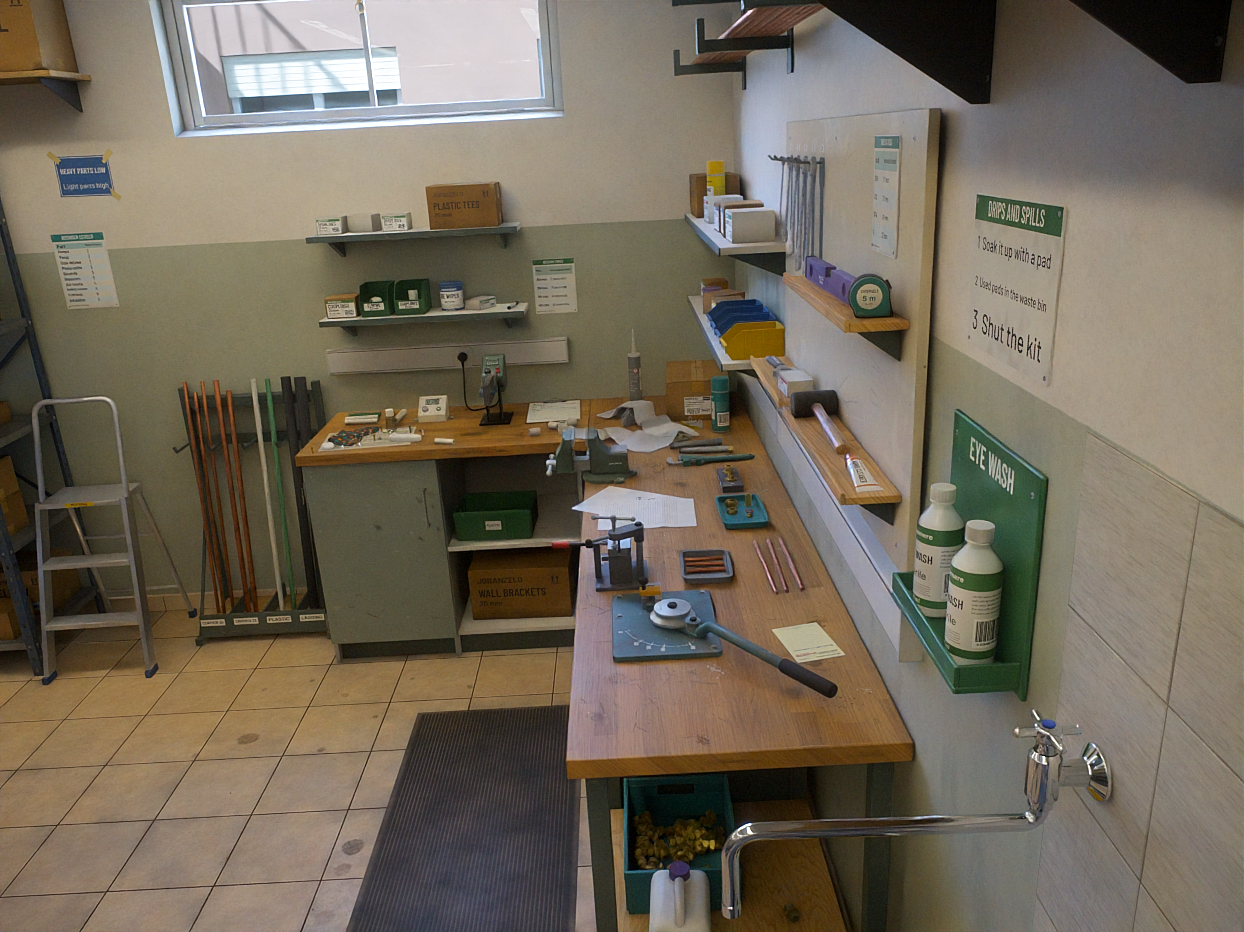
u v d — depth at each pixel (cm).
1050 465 110.1
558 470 307.3
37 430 373.5
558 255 387.1
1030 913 122.8
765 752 169.8
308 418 394.3
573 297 392.3
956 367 139.2
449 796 299.9
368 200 378.8
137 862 279.1
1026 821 101.9
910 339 150.6
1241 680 76.4
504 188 378.2
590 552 255.0
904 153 148.5
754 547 252.7
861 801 215.0
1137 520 90.7
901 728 173.8
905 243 150.5
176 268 386.1
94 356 397.2
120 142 370.2
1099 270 96.6
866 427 180.8
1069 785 99.9
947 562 134.5
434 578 369.0
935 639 126.7
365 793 303.9
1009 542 121.0
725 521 265.1
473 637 383.4
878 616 175.5
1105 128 93.9
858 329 150.4
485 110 378.5
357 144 371.9
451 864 271.2
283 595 424.2
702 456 320.2
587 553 254.5
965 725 143.6
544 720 336.5
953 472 140.4
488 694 355.0
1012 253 116.5
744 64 329.9
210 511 402.4
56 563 374.6
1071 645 105.9
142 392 402.5
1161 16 75.1
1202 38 75.7
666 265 389.1
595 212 381.8
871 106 176.5
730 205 279.1
